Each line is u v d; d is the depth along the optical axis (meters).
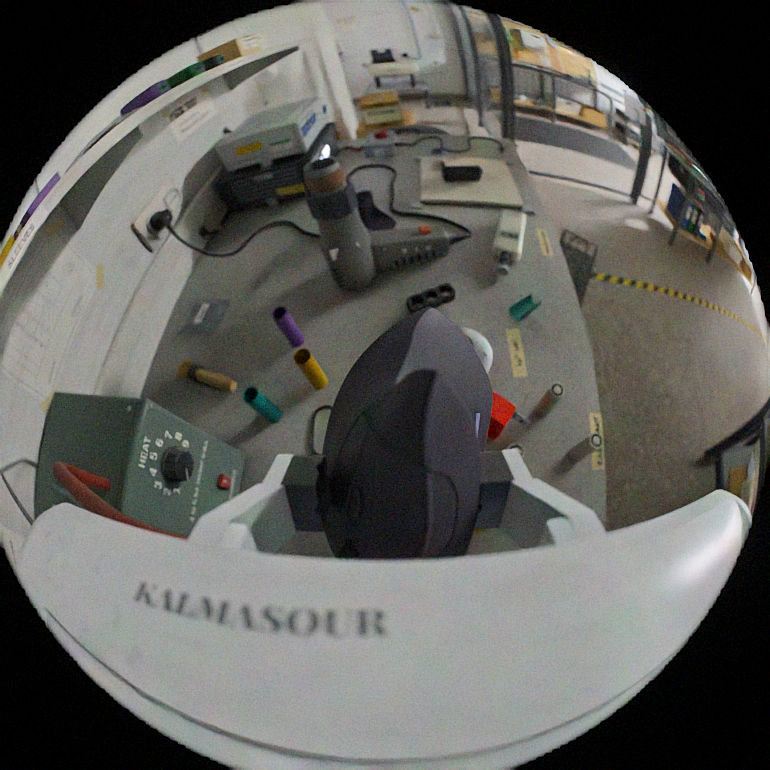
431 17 1.475
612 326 1.355
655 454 1.080
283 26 0.577
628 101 0.762
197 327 0.524
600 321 1.377
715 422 1.021
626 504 1.039
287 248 0.577
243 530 0.068
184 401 0.480
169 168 0.464
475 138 0.679
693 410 1.092
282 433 0.430
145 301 0.481
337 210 0.372
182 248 0.554
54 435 0.258
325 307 0.501
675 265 1.432
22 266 0.198
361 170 0.660
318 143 0.569
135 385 0.493
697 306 1.289
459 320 0.453
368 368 0.119
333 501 0.102
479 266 0.487
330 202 0.359
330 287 0.516
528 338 0.425
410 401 0.070
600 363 1.297
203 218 0.619
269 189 0.608
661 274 1.423
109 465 0.224
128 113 0.205
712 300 1.274
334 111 1.394
